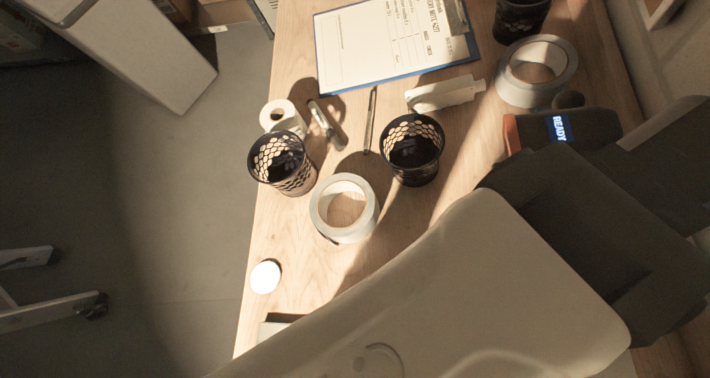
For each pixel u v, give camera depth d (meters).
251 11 1.969
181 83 1.862
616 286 0.115
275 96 0.687
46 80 2.294
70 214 1.849
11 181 2.014
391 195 0.553
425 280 0.102
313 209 0.523
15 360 1.594
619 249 0.117
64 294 1.672
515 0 0.618
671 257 0.116
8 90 2.318
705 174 0.156
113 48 1.557
